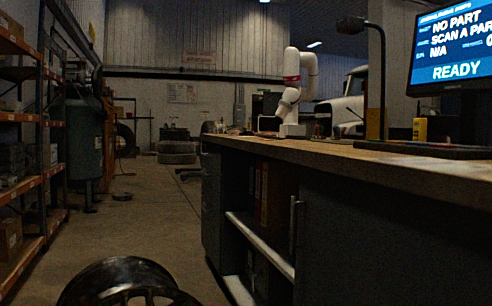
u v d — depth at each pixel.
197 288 2.023
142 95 10.860
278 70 12.123
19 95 3.026
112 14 10.343
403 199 0.566
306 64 1.725
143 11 10.612
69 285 1.116
